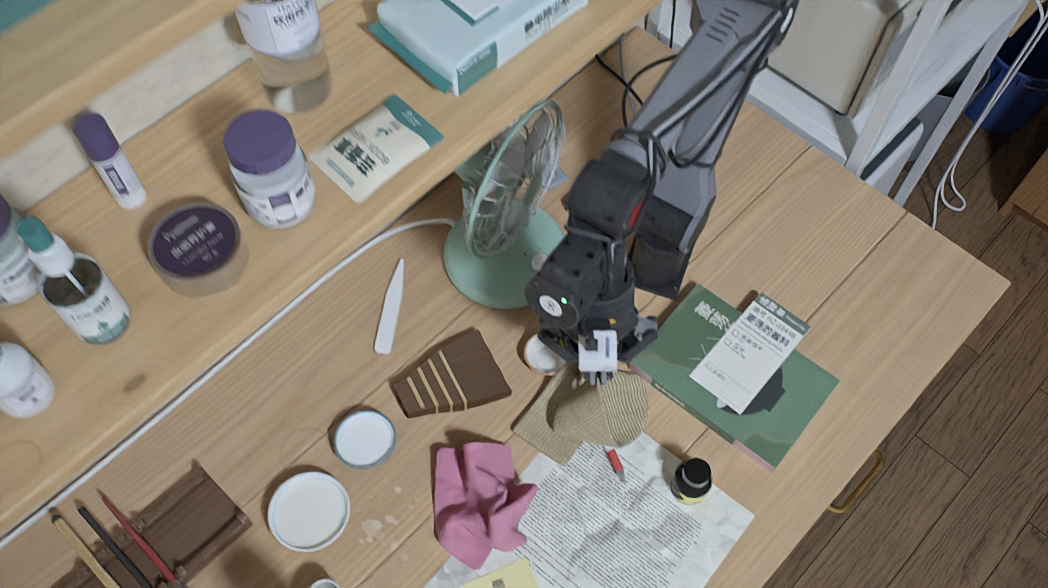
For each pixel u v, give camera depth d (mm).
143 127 871
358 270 1276
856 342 1239
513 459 1155
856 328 1249
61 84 507
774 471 1155
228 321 778
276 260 806
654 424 1180
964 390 2031
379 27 905
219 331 773
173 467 1143
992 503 1915
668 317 1251
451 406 1167
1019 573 1850
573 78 1442
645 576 1092
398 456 1154
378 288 1264
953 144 2343
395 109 875
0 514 699
